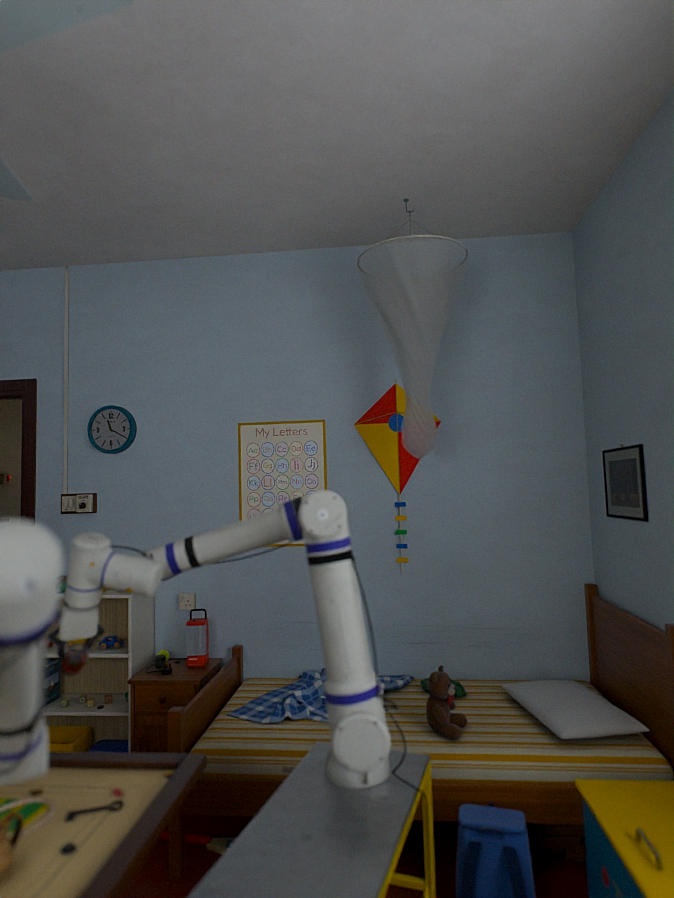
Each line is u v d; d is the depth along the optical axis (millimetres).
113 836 1329
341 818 1495
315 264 3242
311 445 3159
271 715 2448
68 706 2973
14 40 1236
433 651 3023
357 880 1257
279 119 2107
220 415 3231
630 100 2058
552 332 3085
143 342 3308
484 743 2186
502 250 3144
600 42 1782
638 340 2346
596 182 2615
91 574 1548
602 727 2158
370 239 3145
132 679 2795
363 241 3168
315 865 1311
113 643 2999
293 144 2261
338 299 3214
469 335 3127
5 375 3376
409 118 2122
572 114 2127
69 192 2570
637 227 2318
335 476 3142
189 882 2126
